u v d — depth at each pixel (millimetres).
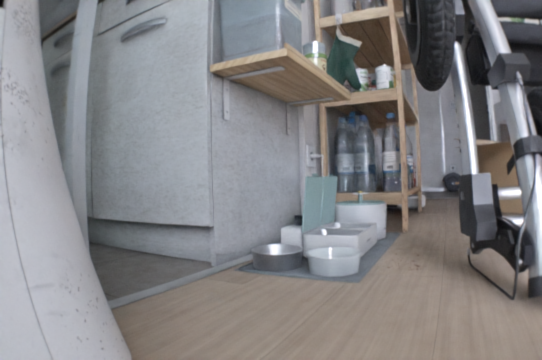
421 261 812
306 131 1351
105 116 1041
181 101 887
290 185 1254
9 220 112
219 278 746
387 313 504
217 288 672
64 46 1204
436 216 1700
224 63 830
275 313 534
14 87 131
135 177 967
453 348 358
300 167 1336
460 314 459
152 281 710
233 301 594
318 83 992
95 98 1072
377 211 1141
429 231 1253
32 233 121
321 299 593
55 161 156
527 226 468
